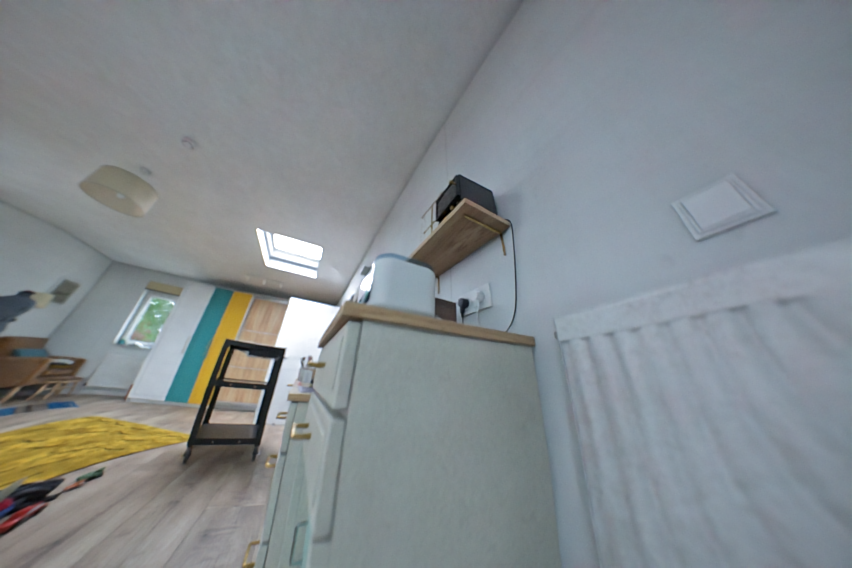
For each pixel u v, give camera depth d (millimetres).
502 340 414
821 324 144
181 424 2307
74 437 1524
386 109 1467
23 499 913
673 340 222
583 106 509
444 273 939
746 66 260
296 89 1344
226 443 1585
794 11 242
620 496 218
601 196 424
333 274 3935
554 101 606
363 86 1337
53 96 1302
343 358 267
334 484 208
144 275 4000
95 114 1397
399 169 1919
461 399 324
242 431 1877
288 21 1027
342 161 1856
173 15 970
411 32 1085
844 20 216
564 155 533
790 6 245
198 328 3757
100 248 3341
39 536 786
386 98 1402
